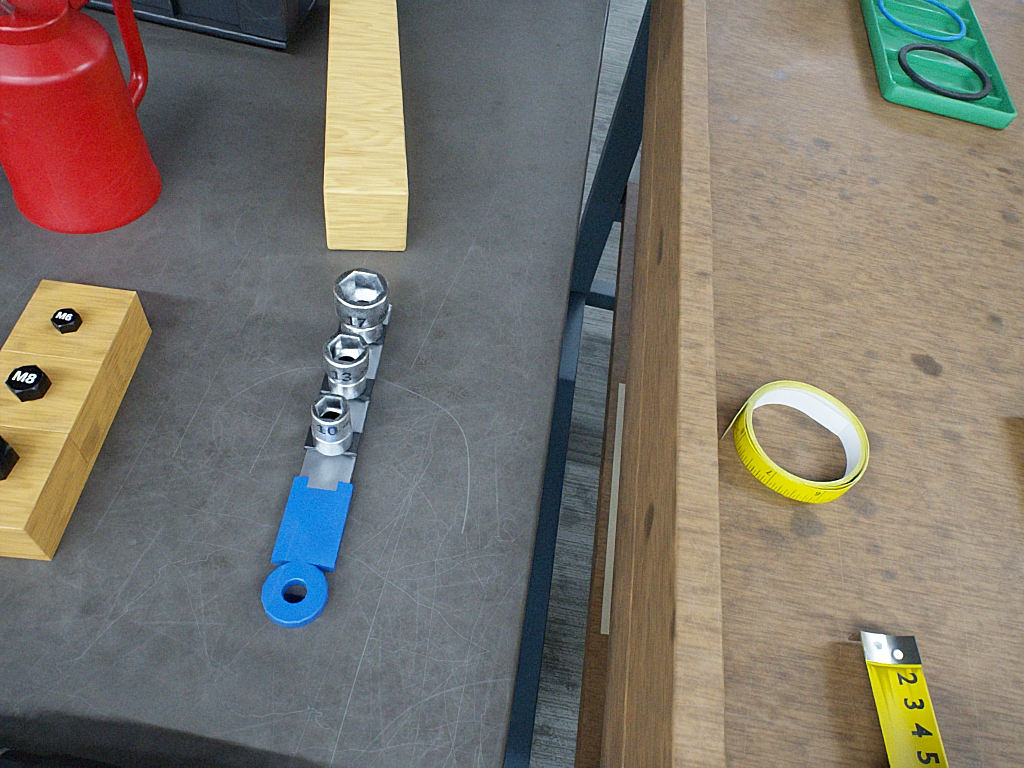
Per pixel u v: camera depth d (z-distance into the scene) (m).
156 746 0.261
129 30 0.416
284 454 0.336
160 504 0.314
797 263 0.472
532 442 0.361
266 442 0.339
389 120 0.422
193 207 0.419
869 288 0.468
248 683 0.278
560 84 0.551
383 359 0.376
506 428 0.363
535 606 1.028
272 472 0.330
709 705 0.241
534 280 0.426
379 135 0.413
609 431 0.931
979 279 0.491
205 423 0.339
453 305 0.405
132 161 0.388
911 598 0.343
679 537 0.276
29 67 0.327
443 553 0.320
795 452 0.382
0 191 0.403
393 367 0.374
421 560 0.317
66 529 0.301
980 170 0.571
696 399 0.316
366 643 0.293
